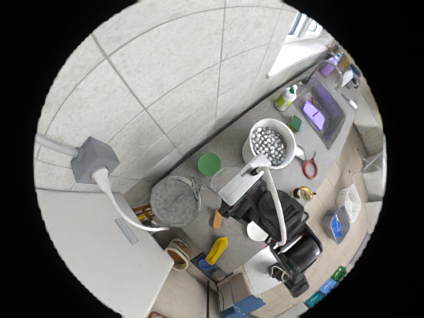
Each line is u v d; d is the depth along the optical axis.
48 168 0.133
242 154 0.713
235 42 0.242
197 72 0.272
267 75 0.516
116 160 0.247
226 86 0.410
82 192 0.274
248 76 0.439
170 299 0.753
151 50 0.154
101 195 0.350
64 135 0.139
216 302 1.126
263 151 0.576
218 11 0.138
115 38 0.095
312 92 0.973
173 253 1.263
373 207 1.226
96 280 0.127
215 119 0.605
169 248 1.153
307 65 0.811
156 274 0.302
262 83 0.586
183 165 0.716
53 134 0.114
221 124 0.717
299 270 0.157
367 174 1.431
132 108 0.233
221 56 0.267
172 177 0.501
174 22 0.128
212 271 1.398
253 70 0.419
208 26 0.167
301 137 0.747
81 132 0.171
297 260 0.168
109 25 0.067
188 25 0.146
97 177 0.201
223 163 0.719
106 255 0.211
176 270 1.218
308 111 0.944
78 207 0.226
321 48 0.601
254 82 0.519
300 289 0.335
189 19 0.135
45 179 0.133
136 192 0.639
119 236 0.303
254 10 0.155
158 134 0.383
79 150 0.174
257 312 1.252
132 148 0.340
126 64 0.146
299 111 0.773
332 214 1.346
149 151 0.424
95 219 0.261
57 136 0.125
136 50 0.137
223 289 1.259
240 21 0.182
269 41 0.296
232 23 0.181
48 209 0.121
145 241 0.394
